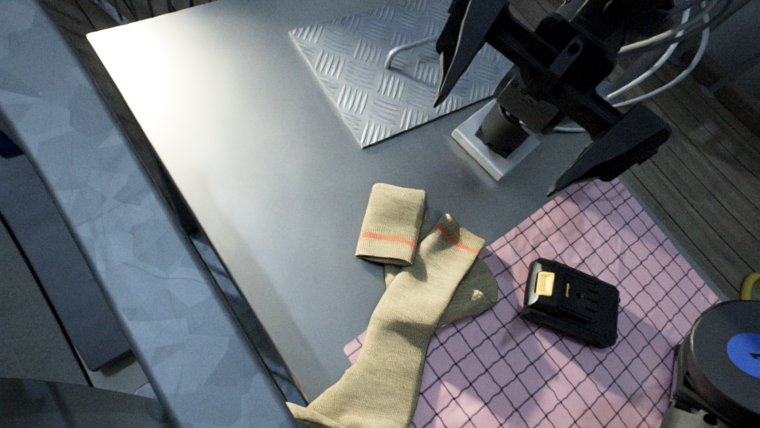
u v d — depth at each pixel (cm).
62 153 15.4
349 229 52.8
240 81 57.4
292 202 52.5
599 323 52.2
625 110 194.0
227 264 47.8
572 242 59.8
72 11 147.3
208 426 13.2
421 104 62.6
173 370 13.6
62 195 14.8
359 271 51.0
